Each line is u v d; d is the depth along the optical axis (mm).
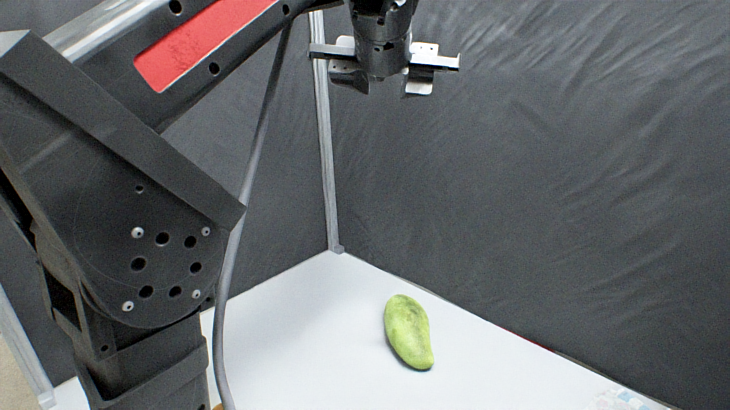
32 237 184
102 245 138
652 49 402
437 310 703
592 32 434
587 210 501
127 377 172
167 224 158
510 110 528
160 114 163
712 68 371
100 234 137
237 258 745
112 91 145
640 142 437
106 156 134
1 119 108
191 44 169
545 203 536
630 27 409
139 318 155
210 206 172
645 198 450
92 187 132
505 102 529
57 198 123
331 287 782
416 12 588
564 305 566
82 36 136
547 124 501
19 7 432
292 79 736
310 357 605
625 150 450
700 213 413
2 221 472
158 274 159
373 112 711
